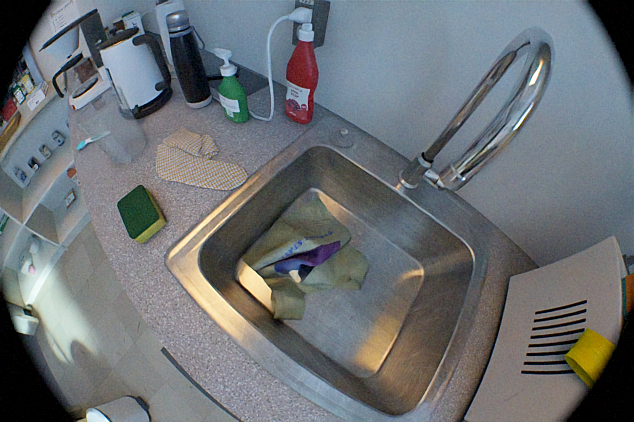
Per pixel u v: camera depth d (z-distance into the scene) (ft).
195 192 1.128
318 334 1.306
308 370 0.762
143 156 1.194
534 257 1.220
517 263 1.209
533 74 0.261
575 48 0.342
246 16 1.438
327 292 1.471
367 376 1.173
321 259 1.383
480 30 0.669
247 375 0.712
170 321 0.760
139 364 2.283
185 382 2.380
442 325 1.040
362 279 1.445
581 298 0.443
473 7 0.607
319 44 1.254
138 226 0.860
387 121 1.443
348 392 0.748
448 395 0.720
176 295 0.829
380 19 0.950
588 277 0.456
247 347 0.769
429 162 1.264
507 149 0.974
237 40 1.722
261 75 1.886
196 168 1.192
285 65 1.639
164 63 1.172
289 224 1.618
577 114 0.525
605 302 0.275
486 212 1.359
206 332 0.776
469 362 0.822
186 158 1.205
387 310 1.454
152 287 0.817
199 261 0.940
